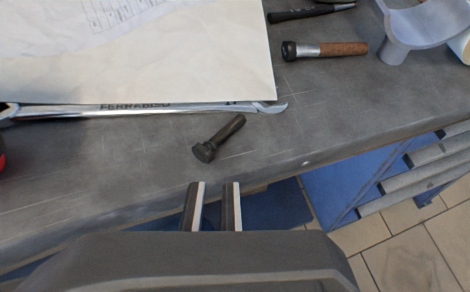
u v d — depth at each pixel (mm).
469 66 418
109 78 272
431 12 367
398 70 378
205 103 278
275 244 128
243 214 882
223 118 281
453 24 349
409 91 361
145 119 262
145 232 120
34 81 253
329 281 120
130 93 266
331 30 394
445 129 501
